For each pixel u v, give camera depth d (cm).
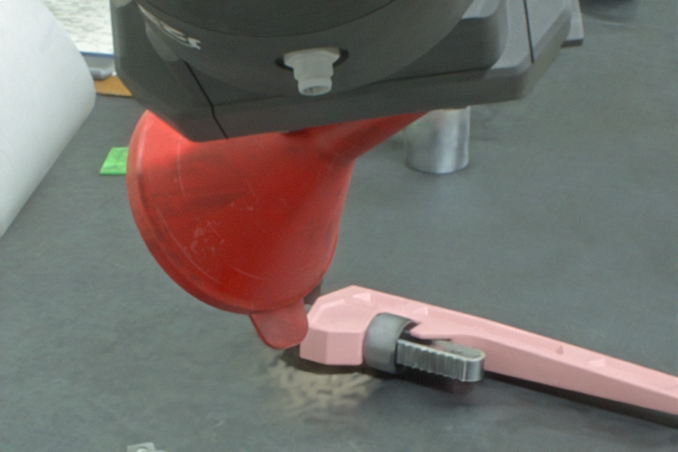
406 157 106.7
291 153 50.5
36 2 21.1
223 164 51.3
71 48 21.9
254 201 51.2
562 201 101.5
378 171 106.1
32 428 80.4
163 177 52.1
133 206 52.6
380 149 109.3
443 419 79.9
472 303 90.1
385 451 77.6
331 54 33.6
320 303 85.4
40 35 21.3
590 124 112.6
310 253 53.5
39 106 21.9
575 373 80.1
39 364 85.8
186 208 51.9
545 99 116.9
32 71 21.5
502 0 38.0
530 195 102.4
